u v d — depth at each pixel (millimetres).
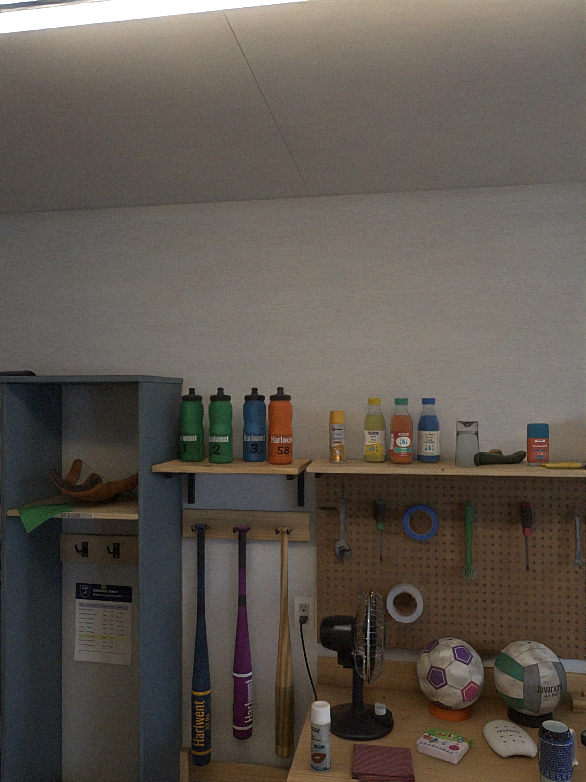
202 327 2333
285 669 2183
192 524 2308
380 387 2225
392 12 1182
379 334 2227
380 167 1979
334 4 1158
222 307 2321
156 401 2094
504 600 2124
